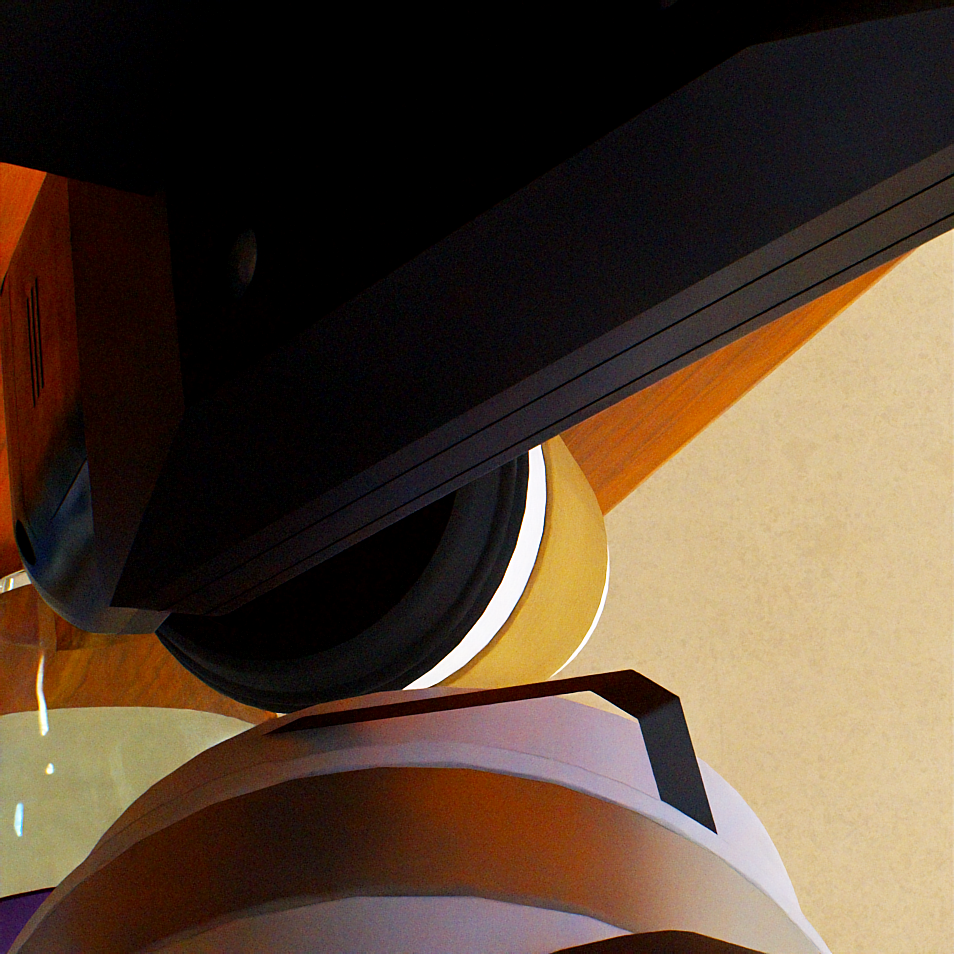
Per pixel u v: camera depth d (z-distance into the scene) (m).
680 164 0.102
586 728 0.194
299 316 0.115
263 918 0.128
